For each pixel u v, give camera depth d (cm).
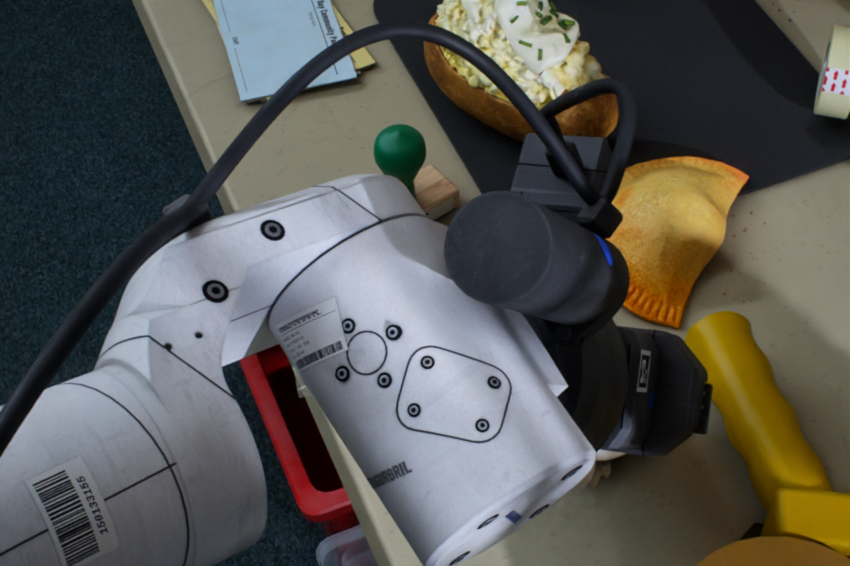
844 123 85.3
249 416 166.7
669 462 71.0
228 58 90.9
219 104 88.2
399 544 68.5
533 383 42.7
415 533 42.0
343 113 87.5
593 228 48.5
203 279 40.1
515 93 46.8
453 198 80.9
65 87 203.4
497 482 40.4
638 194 78.7
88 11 214.0
